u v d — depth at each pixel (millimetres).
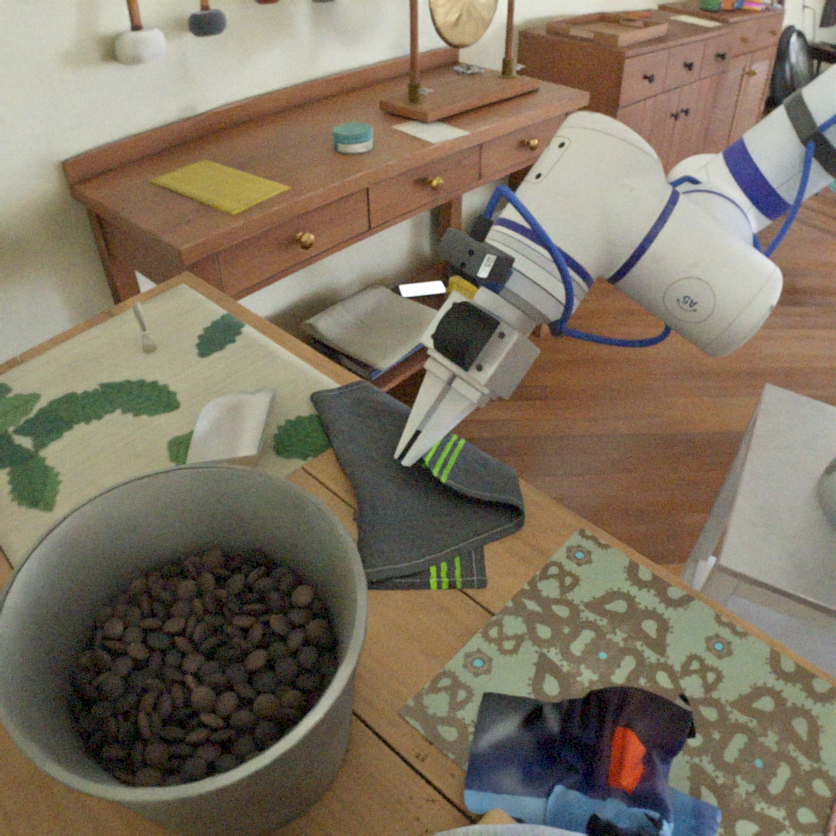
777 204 576
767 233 2825
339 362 1865
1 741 446
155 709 382
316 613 424
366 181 1275
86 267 1437
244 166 1302
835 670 984
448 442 666
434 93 1567
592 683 486
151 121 1380
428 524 600
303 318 2042
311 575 434
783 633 1042
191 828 353
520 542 587
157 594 427
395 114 1531
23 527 596
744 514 829
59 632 390
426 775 439
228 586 440
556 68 2082
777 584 748
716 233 521
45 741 310
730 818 402
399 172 1329
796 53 4020
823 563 766
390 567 558
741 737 444
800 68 4076
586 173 515
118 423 706
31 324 1398
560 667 496
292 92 1572
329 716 336
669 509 1664
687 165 653
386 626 528
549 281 529
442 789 431
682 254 517
